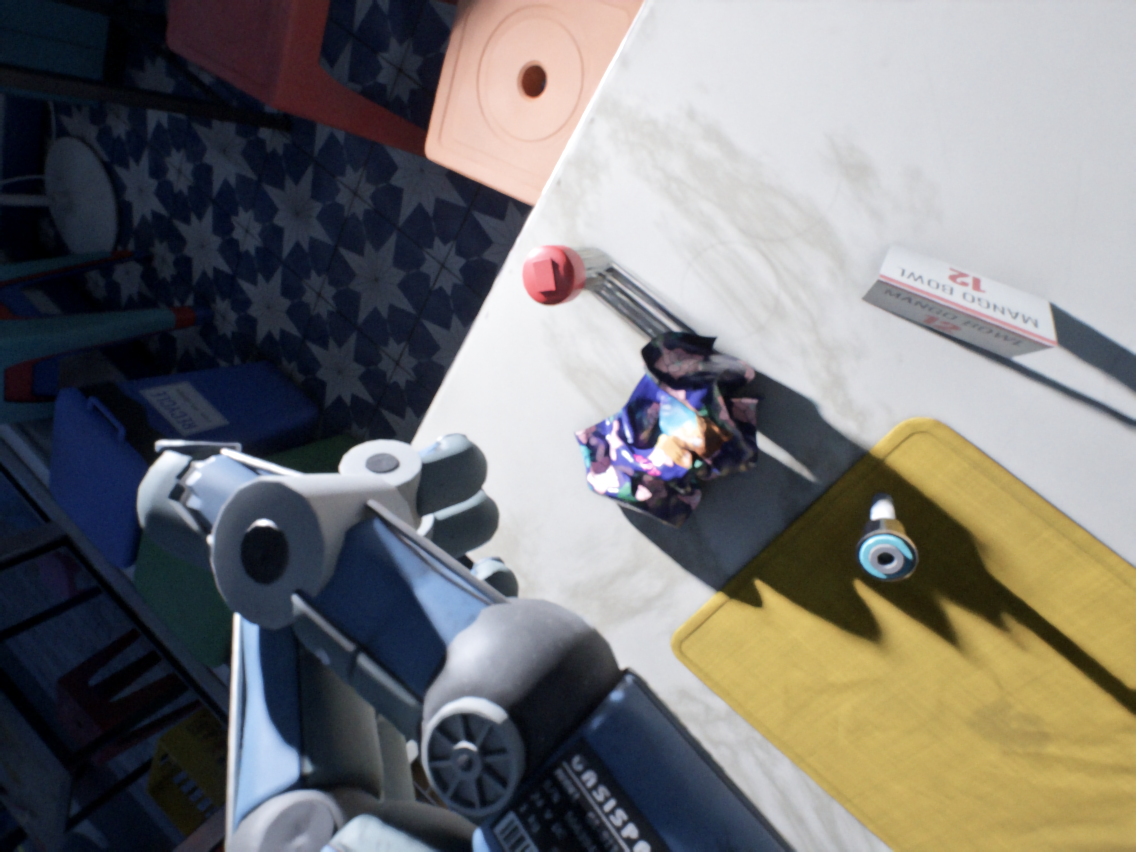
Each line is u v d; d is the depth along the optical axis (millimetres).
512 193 762
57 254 2061
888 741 442
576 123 701
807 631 445
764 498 432
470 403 524
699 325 416
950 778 429
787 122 357
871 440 389
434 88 1251
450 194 1308
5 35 1386
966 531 377
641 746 91
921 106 326
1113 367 323
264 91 887
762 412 415
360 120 1018
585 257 390
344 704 120
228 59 902
